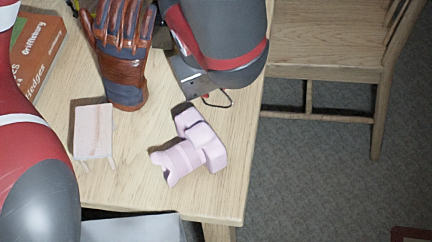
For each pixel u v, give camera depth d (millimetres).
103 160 1020
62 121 1070
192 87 974
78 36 1182
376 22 1534
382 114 1613
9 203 539
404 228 1696
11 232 539
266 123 1925
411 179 1785
